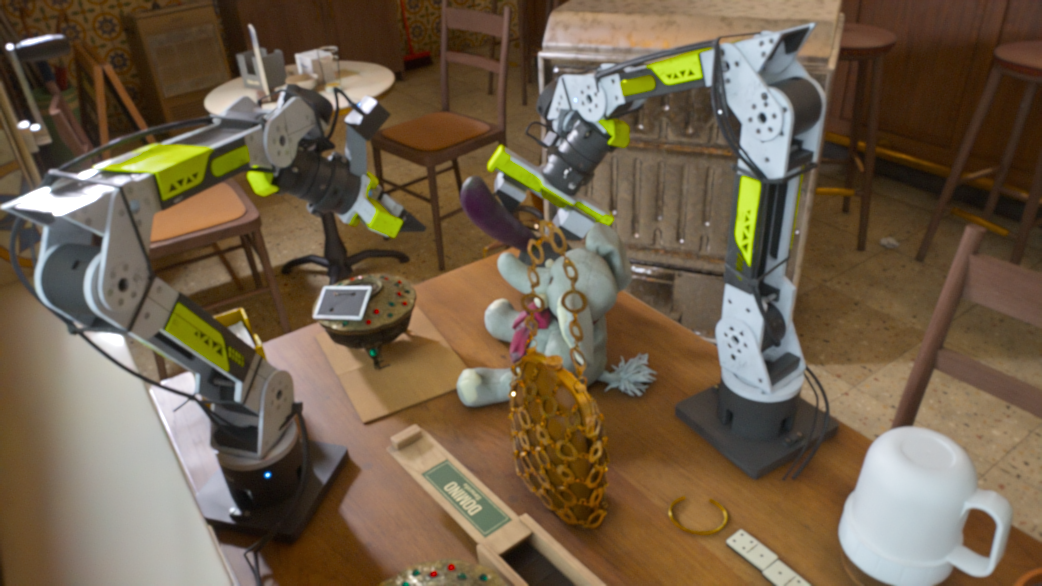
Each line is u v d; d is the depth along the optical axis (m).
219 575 0.569
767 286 0.854
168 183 0.623
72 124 2.179
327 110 0.847
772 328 0.845
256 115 0.755
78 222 0.548
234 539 0.824
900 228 2.867
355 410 0.999
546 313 0.954
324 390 1.040
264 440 0.804
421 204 3.318
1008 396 1.073
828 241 2.815
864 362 2.192
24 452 0.701
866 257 2.699
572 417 0.732
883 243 2.747
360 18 4.618
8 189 0.949
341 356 1.099
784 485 0.841
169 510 0.629
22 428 0.732
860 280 2.571
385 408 0.994
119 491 0.651
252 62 2.396
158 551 0.592
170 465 0.675
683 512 0.818
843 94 3.261
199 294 2.771
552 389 0.742
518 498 0.851
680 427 0.933
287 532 0.809
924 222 2.897
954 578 0.724
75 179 0.583
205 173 0.667
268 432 0.809
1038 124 2.660
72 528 0.617
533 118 4.198
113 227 0.575
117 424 0.728
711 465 0.875
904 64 2.994
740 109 0.728
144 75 4.031
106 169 0.625
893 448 0.659
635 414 0.958
